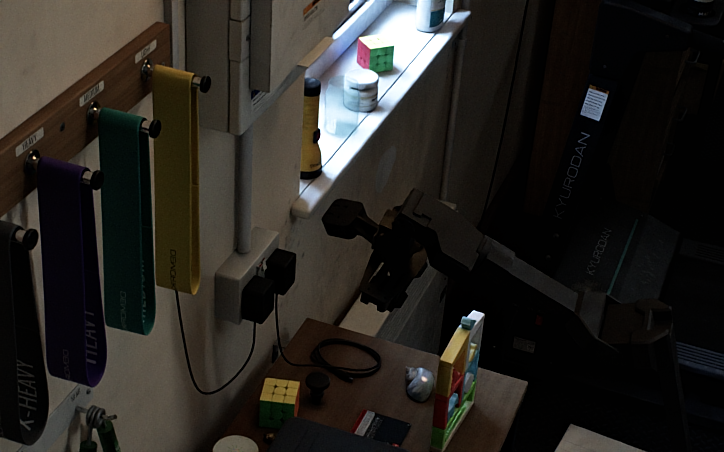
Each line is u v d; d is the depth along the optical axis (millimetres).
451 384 1965
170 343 1843
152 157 1635
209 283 1926
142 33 1519
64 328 1406
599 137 3102
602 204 3887
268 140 2008
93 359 1474
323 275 2468
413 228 1597
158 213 1607
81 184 1334
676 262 3811
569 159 3161
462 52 2995
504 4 3396
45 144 1345
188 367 1895
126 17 1479
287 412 2022
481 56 3292
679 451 1673
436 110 2986
